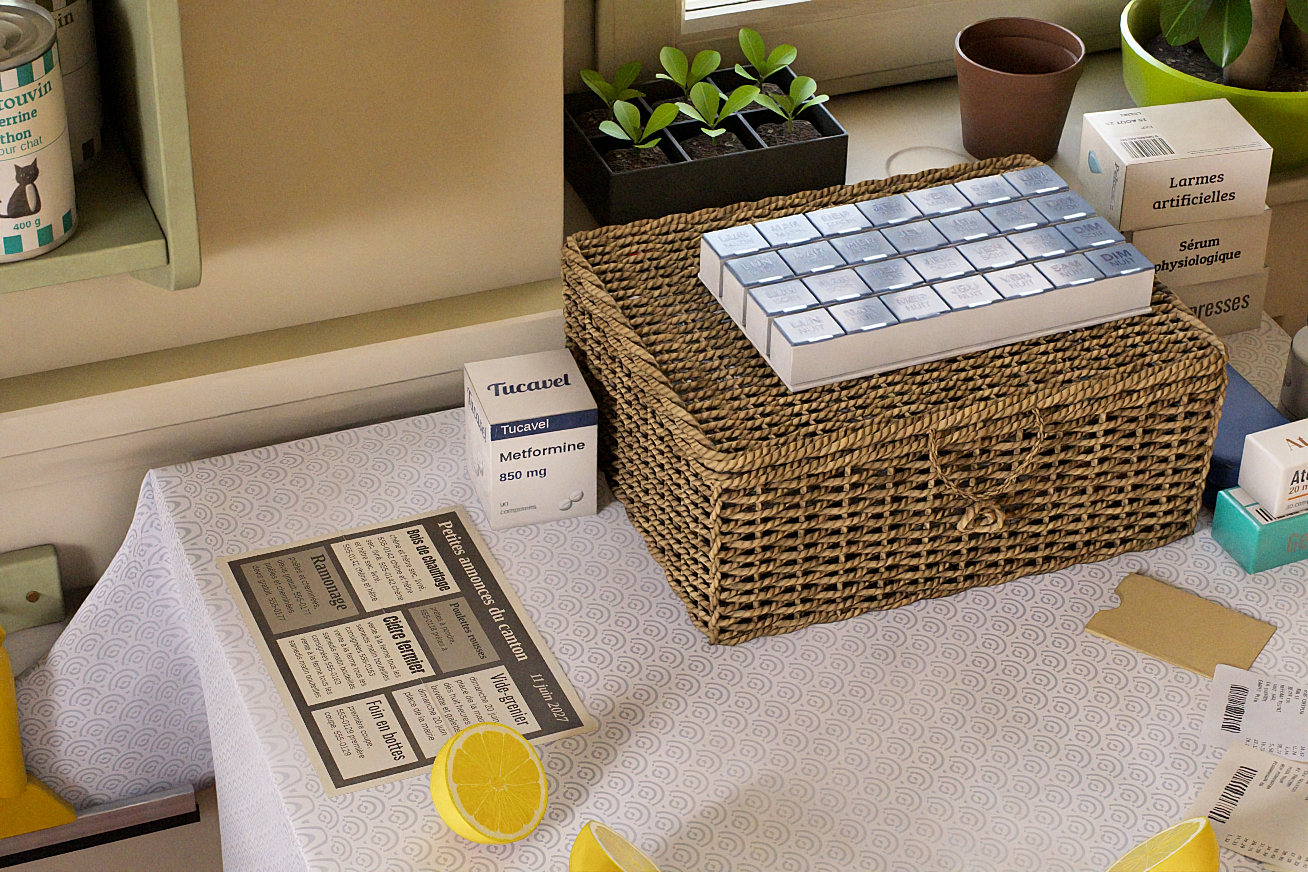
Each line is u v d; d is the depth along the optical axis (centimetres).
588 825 129.4
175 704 170.3
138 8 133.9
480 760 134.1
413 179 161.7
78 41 141.1
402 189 161.8
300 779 138.6
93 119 144.2
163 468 160.2
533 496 155.5
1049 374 147.9
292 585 151.5
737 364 148.4
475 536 155.6
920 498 147.4
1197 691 145.9
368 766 139.5
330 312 164.7
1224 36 164.0
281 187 158.7
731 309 150.9
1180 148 166.5
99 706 166.8
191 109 153.9
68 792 169.9
